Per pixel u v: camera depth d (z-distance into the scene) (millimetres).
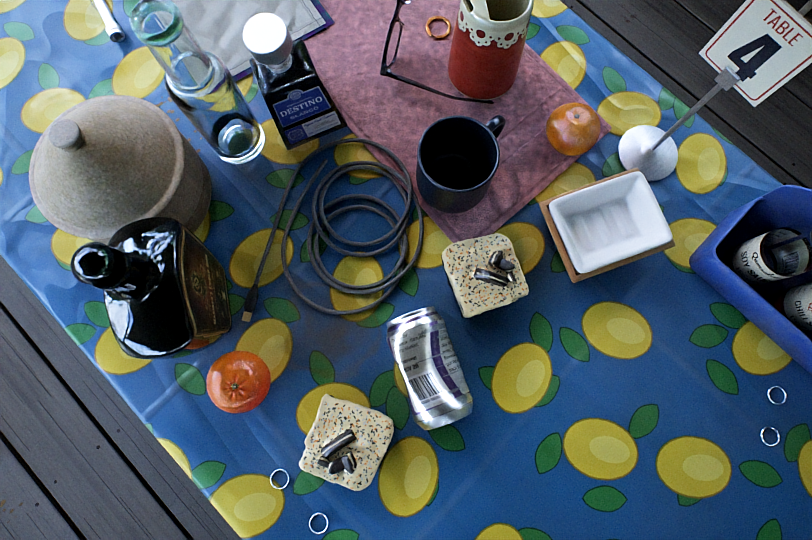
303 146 649
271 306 604
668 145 645
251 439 571
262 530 551
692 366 592
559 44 684
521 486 563
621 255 570
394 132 648
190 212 585
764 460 571
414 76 666
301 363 590
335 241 622
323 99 575
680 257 621
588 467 567
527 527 554
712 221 632
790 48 421
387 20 684
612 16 1547
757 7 422
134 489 1245
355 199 634
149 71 670
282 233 624
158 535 1223
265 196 634
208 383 540
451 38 679
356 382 586
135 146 510
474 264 573
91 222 514
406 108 656
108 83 666
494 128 570
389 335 549
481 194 574
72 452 1262
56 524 1227
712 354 596
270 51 475
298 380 586
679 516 557
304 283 610
